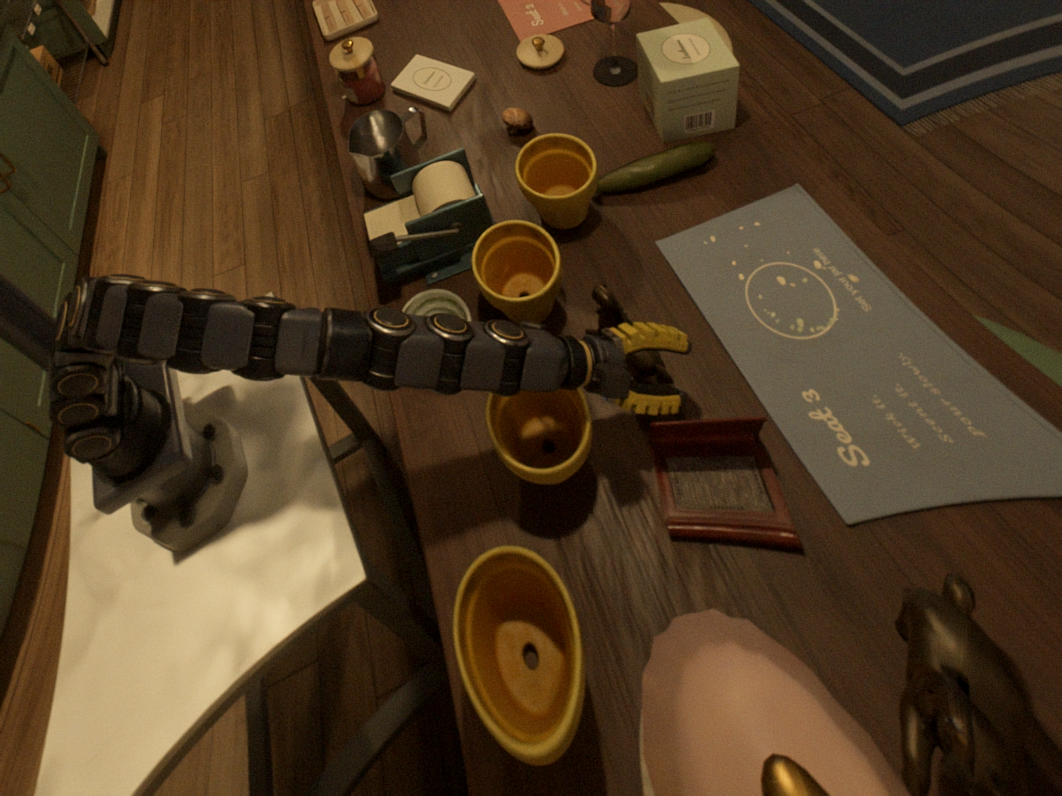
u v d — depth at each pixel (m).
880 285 0.740
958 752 0.488
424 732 1.271
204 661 0.828
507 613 0.619
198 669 0.825
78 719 0.841
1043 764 0.554
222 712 0.828
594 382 0.609
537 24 1.205
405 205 0.920
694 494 0.645
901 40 2.073
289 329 0.563
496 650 0.604
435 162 0.909
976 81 1.907
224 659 0.823
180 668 0.832
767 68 2.140
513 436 0.709
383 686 1.319
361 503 1.547
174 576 0.896
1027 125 1.788
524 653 0.606
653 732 0.413
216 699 0.804
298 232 2.164
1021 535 0.607
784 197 0.844
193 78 2.939
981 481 0.623
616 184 0.901
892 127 1.872
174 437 0.845
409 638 1.014
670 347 0.645
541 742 0.508
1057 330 1.474
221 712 0.827
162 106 2.852
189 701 0.811
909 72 1.983
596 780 0.562
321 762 1.291
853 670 0.571
